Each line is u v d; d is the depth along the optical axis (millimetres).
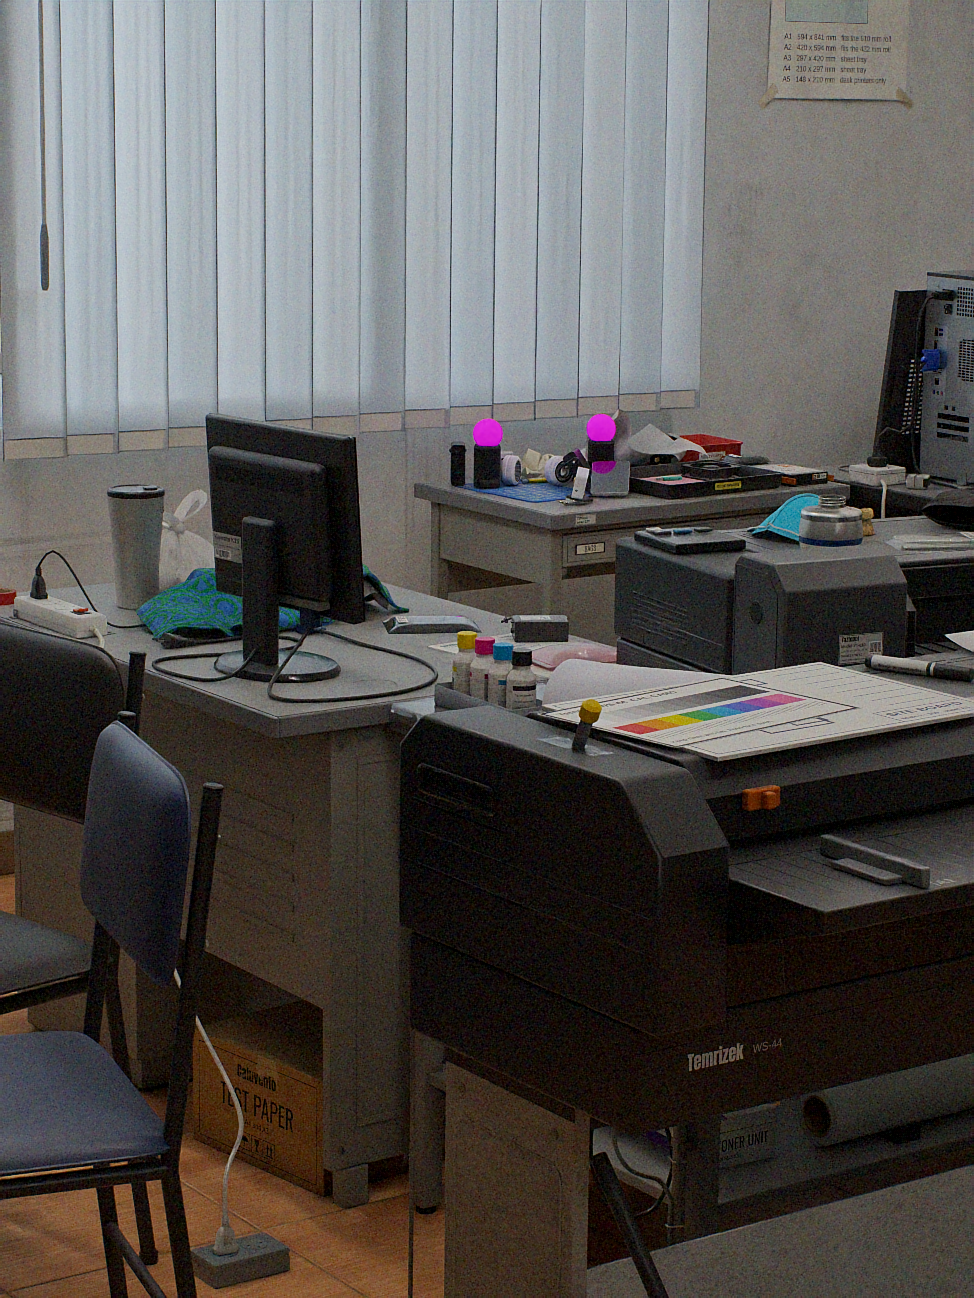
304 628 4867
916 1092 4228
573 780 3217
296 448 4500
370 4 6326
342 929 4443
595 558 6179
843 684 3576
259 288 6271
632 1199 4575
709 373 7085
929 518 4678
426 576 6728
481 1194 3480
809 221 7179
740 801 3234
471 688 4331
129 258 6107
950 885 3154
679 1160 3935
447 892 3435
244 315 6272
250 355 6292
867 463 6526
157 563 5066
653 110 6767
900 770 3360
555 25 6592
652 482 6295
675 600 4407
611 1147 4178
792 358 7220
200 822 3459
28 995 4115
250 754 4569
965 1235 3910
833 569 4196
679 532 4497
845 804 3321
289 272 6316
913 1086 4229
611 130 6713
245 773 4587
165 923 3469
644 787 3163
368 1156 4539
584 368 6794
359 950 4465
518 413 6699
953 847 3299
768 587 4182
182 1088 3502
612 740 3318
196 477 6355
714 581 4304
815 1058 3339
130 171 6076
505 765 3317
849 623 4196
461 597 6791
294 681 4517
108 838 3645
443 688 4362
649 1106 3213
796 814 3283
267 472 4518
